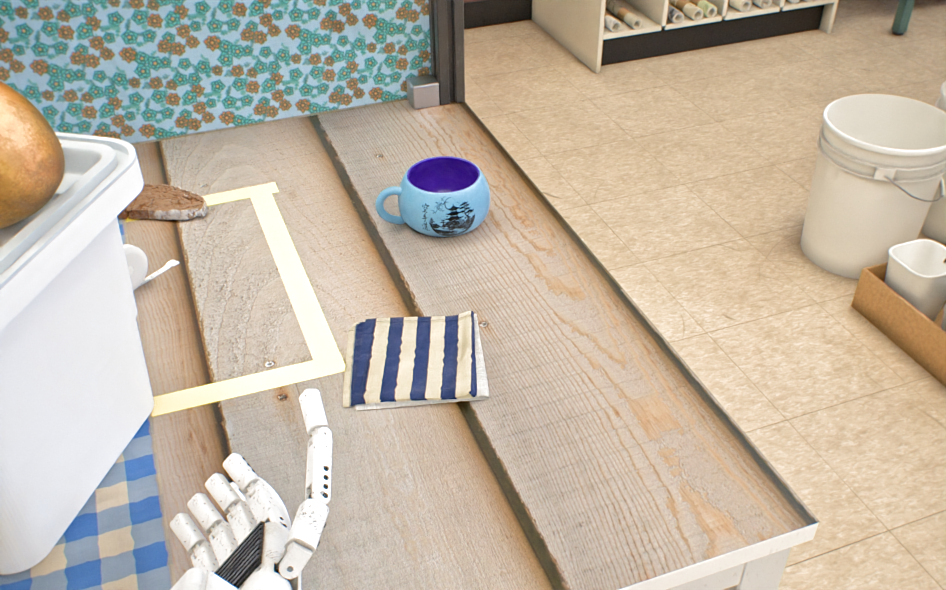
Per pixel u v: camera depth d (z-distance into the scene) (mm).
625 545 736
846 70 3253
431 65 1367
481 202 1071
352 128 1317
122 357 787
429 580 712
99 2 1161
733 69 3269
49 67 1185
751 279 2272
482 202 1072
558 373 899
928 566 1601
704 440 827
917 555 1619
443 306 986
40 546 716
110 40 1192
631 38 3280
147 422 850
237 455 678
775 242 2400
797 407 1915
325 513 576
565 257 1056
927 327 1968
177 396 879
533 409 860
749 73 3241
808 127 2911
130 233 1105
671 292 2233
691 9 3262
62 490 731
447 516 761
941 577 1583
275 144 1281
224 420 853
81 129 1245
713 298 2213
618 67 3293
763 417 1893
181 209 1119
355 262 1052
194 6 1204
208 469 805
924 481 1753
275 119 1334
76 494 752
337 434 837
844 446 1827
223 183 1197
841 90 3124
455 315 958
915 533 1657
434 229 1067
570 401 868
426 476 796
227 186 1191
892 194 2105
